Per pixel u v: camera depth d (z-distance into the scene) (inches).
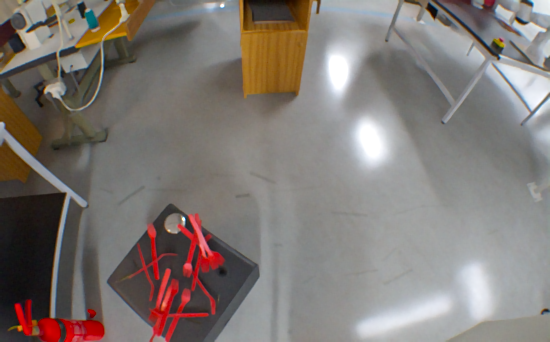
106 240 45.37
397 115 70.08
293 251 48.02
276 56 57.14
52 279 31.96
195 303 28.27
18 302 27.60
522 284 44.04
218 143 60.16
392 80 79.29
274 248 48.10
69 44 32.65
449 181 59.15
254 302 42.44
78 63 40.91
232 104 67.29
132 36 35.39
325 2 112.08
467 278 45.66
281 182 55.79
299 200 53.82
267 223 50.69
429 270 46.78
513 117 79.25
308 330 40.27
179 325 26.55
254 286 44.00
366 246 49.27
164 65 75.99
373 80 77.99
